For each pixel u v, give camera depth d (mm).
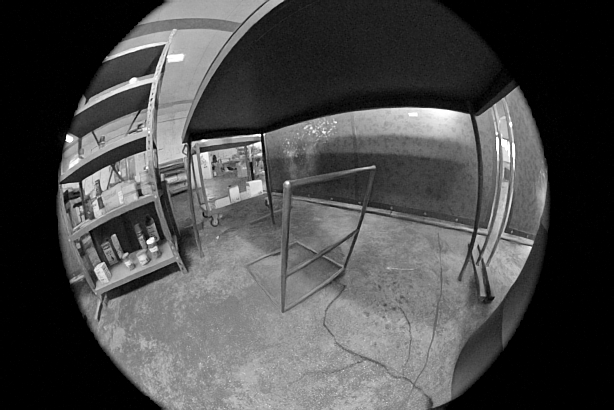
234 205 1490
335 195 1004
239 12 673
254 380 220
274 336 408
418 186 630
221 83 271
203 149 1326
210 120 544
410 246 810
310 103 572
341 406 119
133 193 445
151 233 705
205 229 1348
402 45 122
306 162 1084
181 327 353
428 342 235
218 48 1485
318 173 1044
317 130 939
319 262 823
